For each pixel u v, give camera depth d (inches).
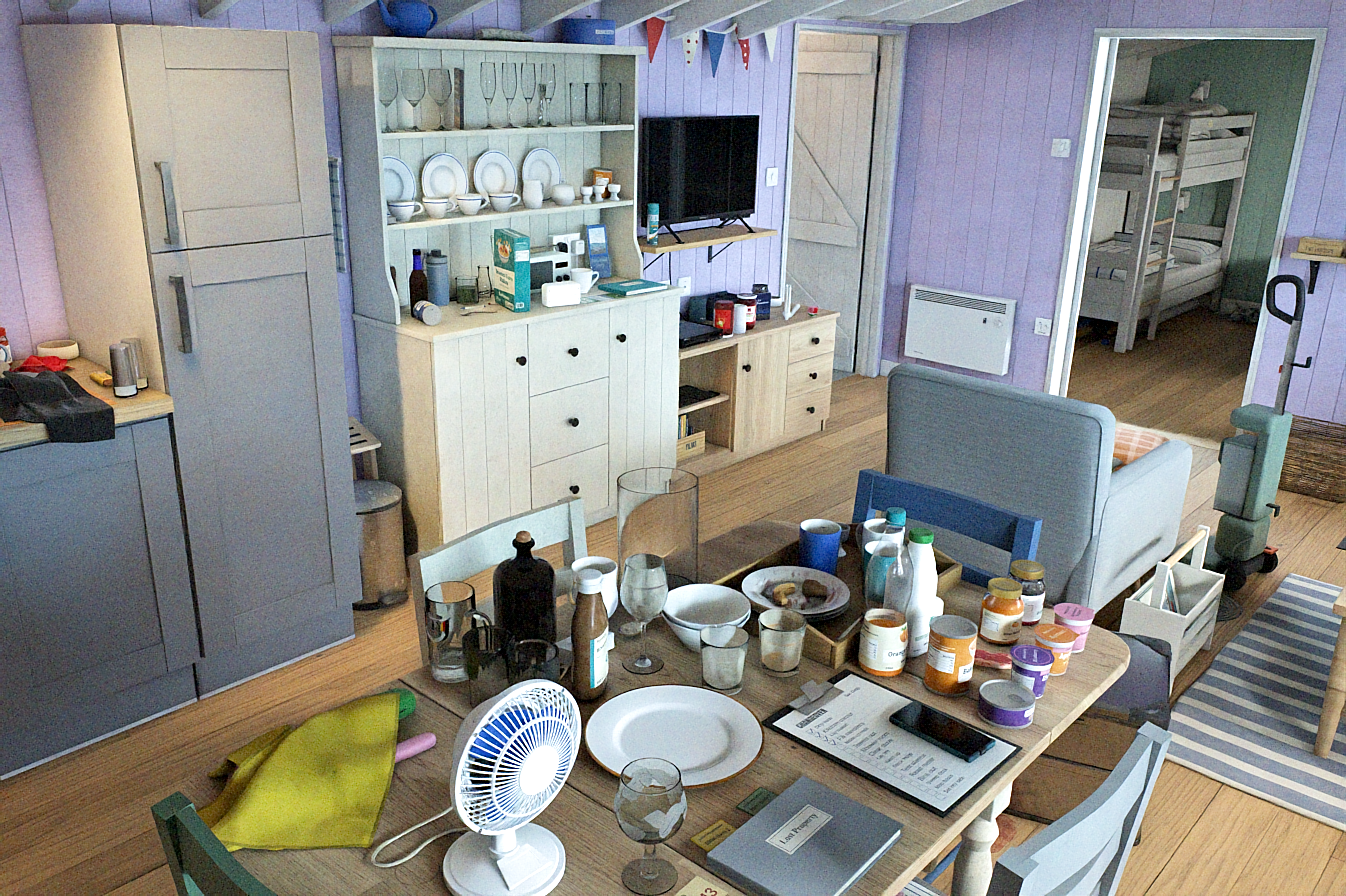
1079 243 222.60
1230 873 99.08
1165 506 136.09
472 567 78.85
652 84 180.03
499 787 49.39
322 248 116.96
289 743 59.51
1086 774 101.68
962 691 70.62
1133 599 128.93
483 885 52.81
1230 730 120.40
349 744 62.66
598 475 166.64
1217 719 122.38
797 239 258.21
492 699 49.70
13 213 115.47
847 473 194.33
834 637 76.85
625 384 166.24
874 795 60.86
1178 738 118.54
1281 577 157.89
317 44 111.10
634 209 172.03
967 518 87.34
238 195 109.07
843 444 209.08
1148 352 283.41
